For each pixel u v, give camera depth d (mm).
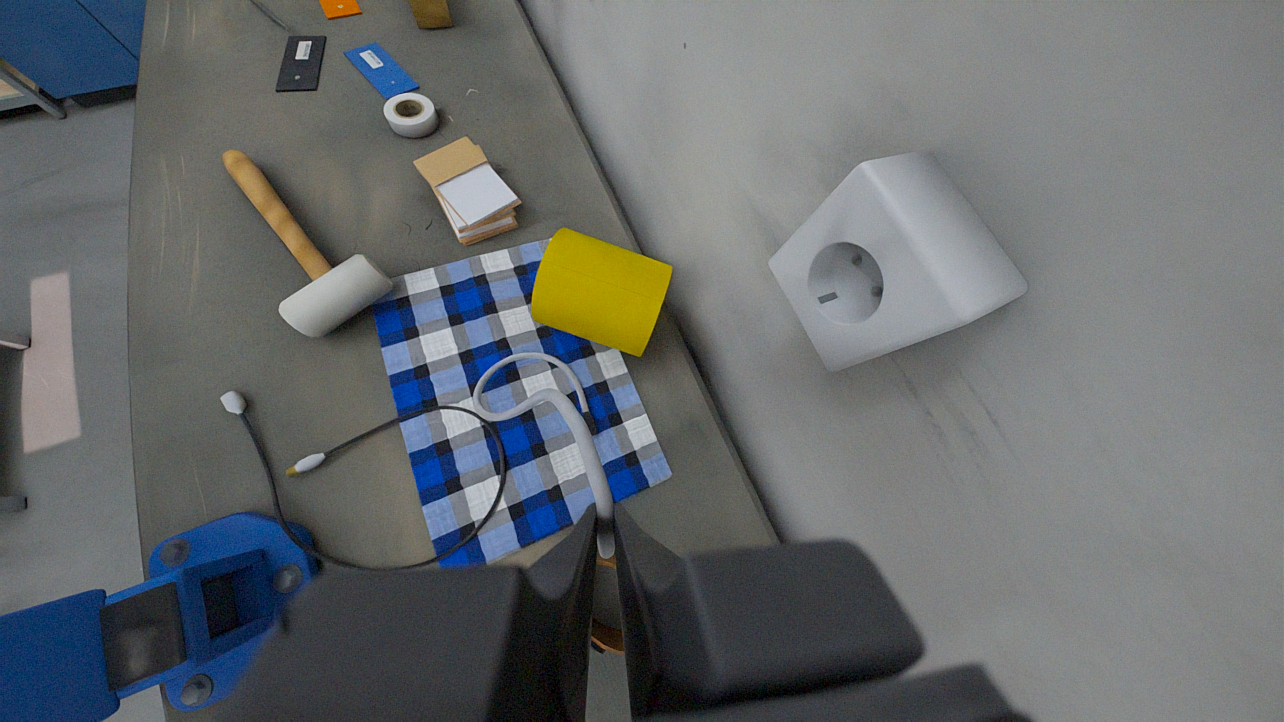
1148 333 101
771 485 373
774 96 201
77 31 1018
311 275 319
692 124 283
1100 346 112
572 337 380
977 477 168
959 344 156
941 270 117
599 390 368
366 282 318
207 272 331
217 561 225
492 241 402
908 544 223
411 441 319
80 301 1028
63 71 1079
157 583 194
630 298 298
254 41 431
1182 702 114
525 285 389
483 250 396
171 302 316
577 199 444
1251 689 96
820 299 174
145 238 328
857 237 139
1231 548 95
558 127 477
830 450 265
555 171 451
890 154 155
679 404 383
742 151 242
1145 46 82
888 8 134
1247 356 84
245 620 237
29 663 153
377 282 324
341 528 289
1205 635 105
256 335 322
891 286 133
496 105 469
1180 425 100
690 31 245
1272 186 72
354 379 328
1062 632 150
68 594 806
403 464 314
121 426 953
